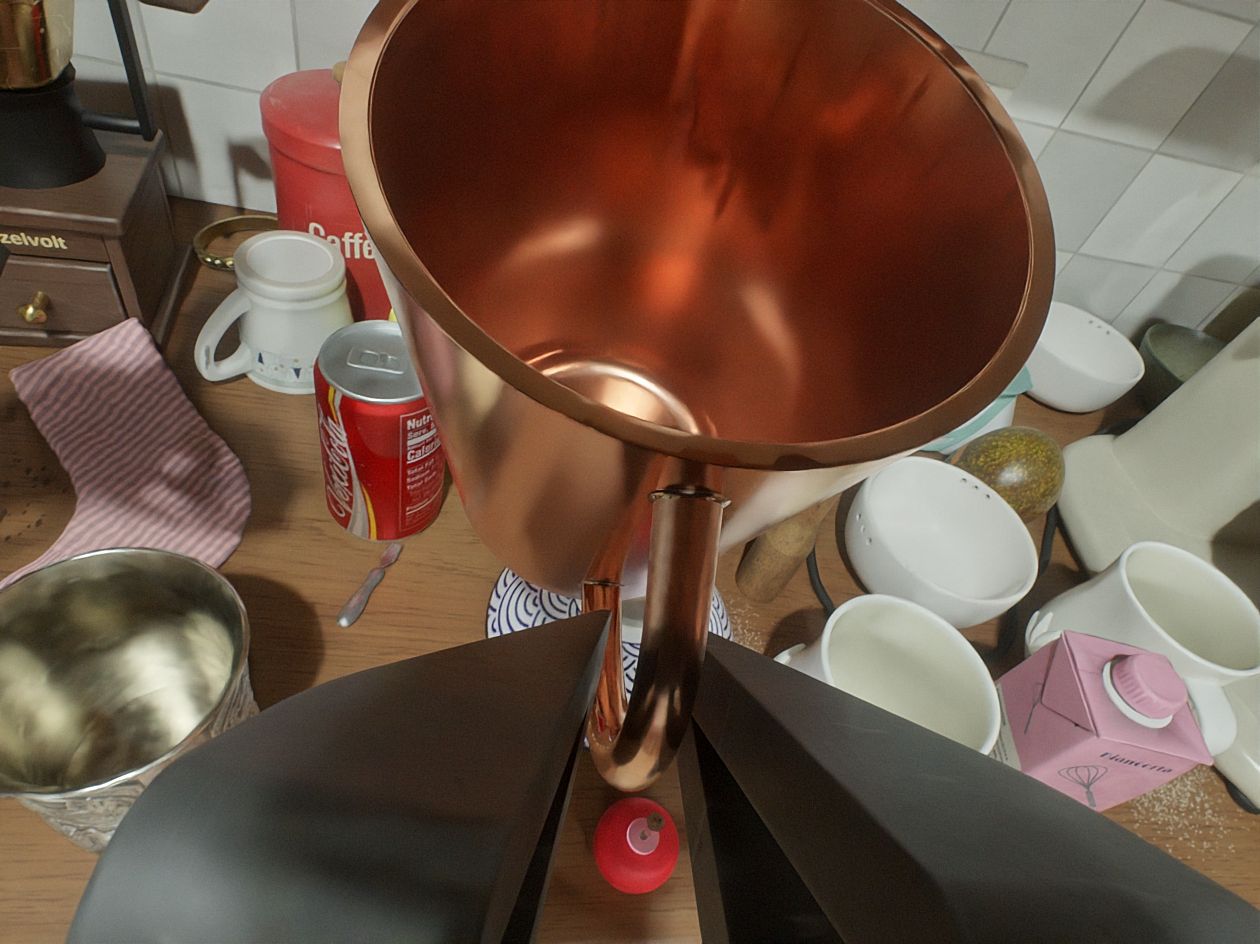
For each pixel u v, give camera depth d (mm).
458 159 115
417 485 401
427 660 67
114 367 450
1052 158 628
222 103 548
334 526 432
